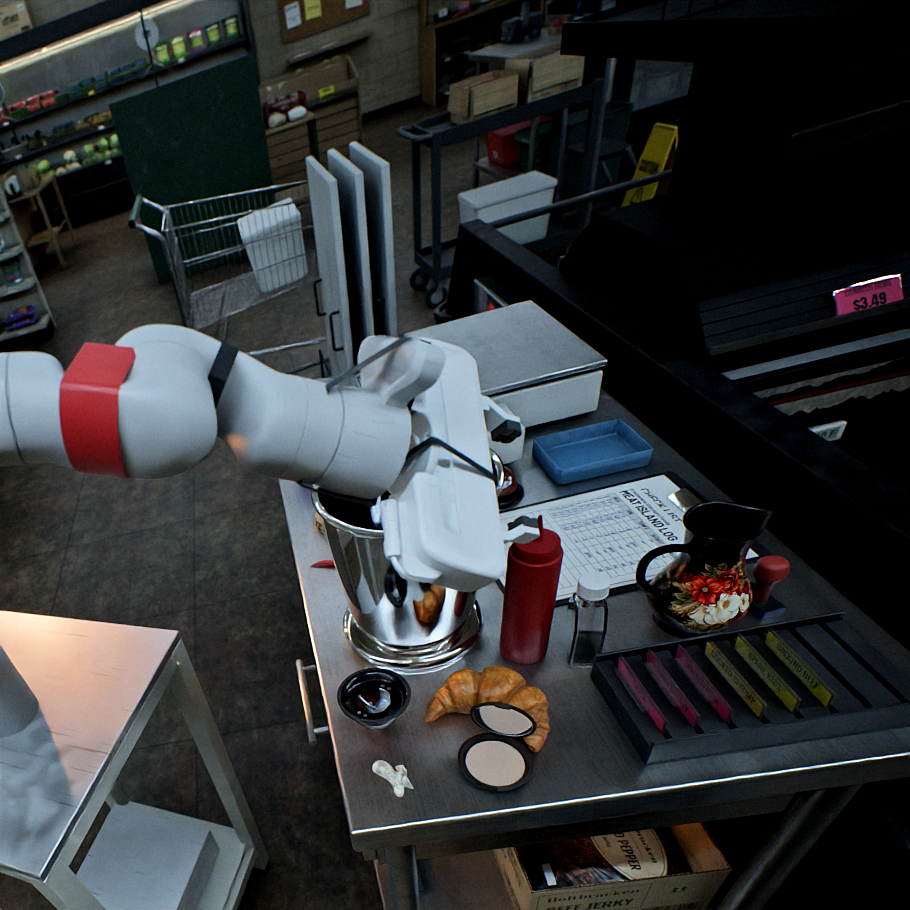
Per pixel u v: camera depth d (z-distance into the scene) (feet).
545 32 14.190
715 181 3.722
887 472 4.451
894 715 2.016
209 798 5.857
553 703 2.453
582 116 12.709
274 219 9.358
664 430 3.766
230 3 26.408
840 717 2.019
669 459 3.274
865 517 2.575
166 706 6.808
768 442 3.002
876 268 3.419
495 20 27.154
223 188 17.302
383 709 2.529
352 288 8.304
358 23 27.201
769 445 2.996
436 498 1.494
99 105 28.600
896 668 2.105
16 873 2.744
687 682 2.263
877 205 3.458
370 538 2.264
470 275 6.398
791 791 2.127
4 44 25.452
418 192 12.108
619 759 2.231
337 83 21.086
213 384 1.366
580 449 3.507
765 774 2.073
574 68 10.028
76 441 1.303
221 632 7.408
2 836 2.789
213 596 7.913
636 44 3.562
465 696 2.433
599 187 12.405
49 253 26.846
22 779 2.992
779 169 3.687
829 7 2.738
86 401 1.247
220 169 17.011
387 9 26.920
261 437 1.382
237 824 4.710
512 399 3.612
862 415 4.159
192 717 3.829
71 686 3.361
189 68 27.788
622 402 4.147
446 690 2.490
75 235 28.257
